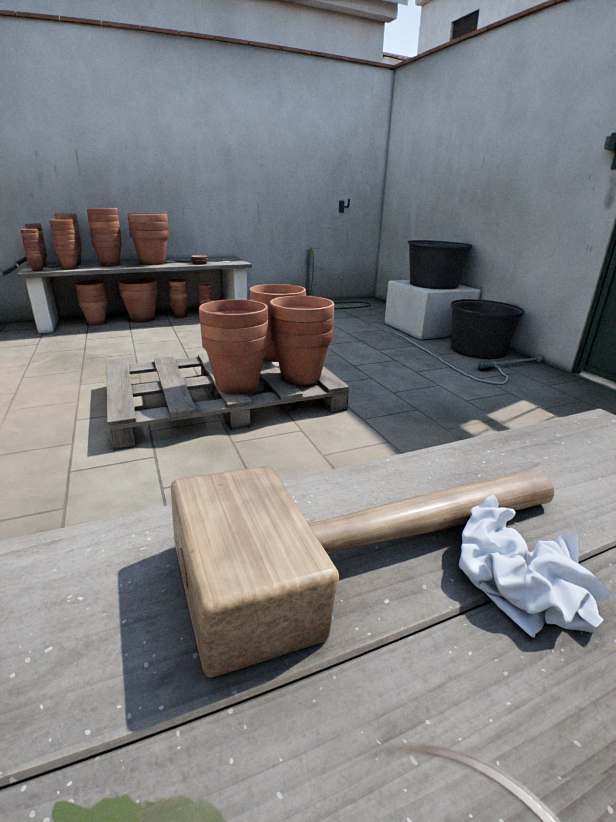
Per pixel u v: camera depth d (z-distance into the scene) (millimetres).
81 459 1857
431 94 3807
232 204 4171
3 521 1484
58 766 189
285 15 4108
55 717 206
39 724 203
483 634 256
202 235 4183
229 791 182
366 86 4182
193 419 2224
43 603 267
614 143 2415
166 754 194
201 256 3921
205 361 2594
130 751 195
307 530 255
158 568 297
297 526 257
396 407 2419
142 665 233
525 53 2902
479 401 2525
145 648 243
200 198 4038
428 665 238
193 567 223
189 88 3631
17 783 183
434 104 3795
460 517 320
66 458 1860
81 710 210
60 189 3577
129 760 191
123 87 3449
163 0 3700
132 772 187
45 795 177
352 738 203
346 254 4859
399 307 3825
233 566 224
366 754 197
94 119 3465
